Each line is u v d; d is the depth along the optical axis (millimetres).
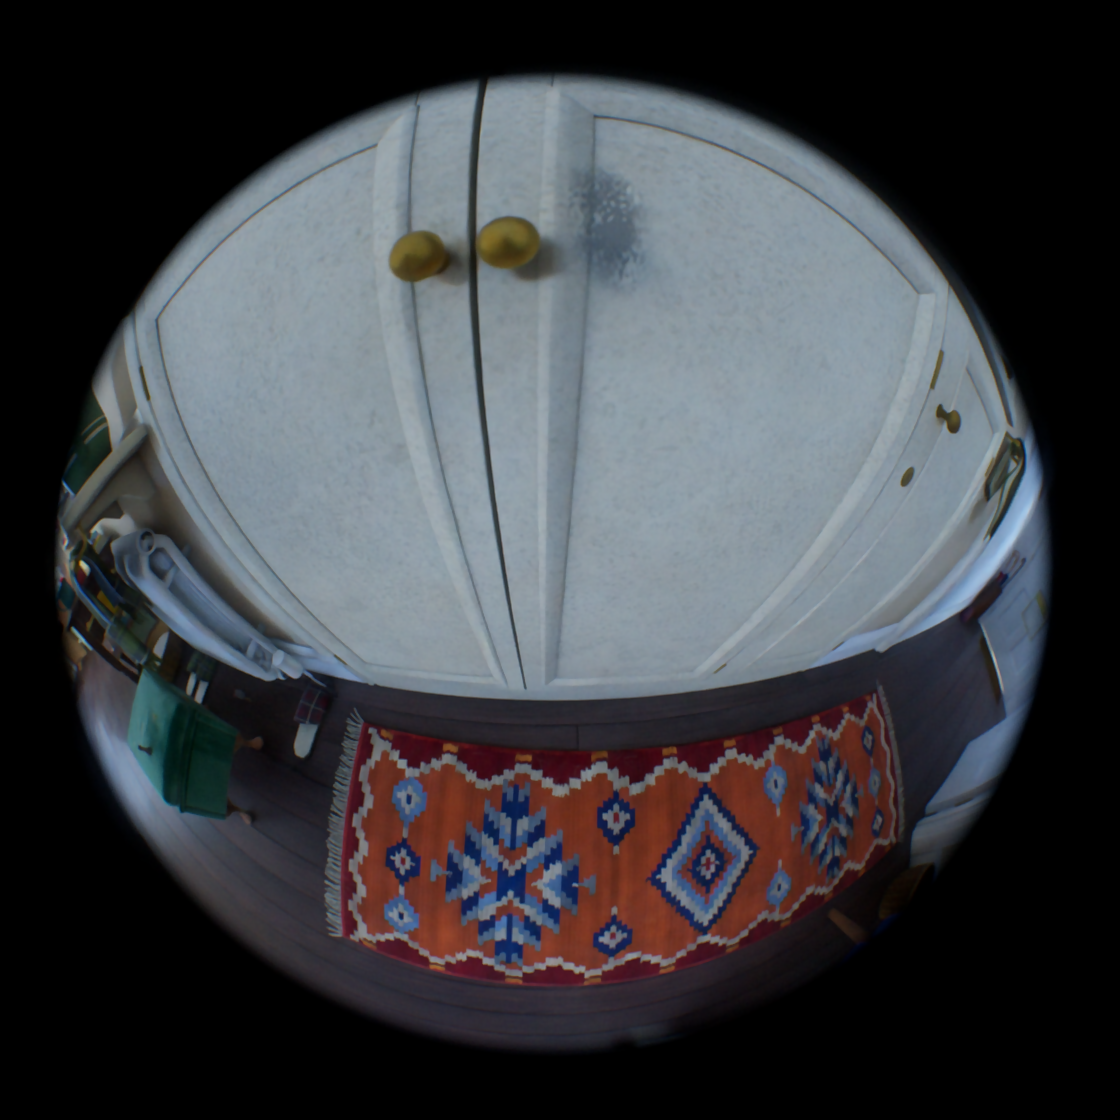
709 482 213
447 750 574
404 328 117
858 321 81
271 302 78
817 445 173
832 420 152
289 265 63
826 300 82
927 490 172
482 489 212
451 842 424
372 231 68
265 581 306
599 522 249
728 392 155
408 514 238
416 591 328
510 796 513
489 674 543
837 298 76
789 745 545
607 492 225
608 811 492
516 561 275
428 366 140
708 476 209
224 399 118
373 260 84
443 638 423
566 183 57
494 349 136
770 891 261
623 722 644
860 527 229
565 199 65
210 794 202
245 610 444
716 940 192
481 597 321
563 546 265
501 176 51
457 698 671
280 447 170
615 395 165
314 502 219
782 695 656
